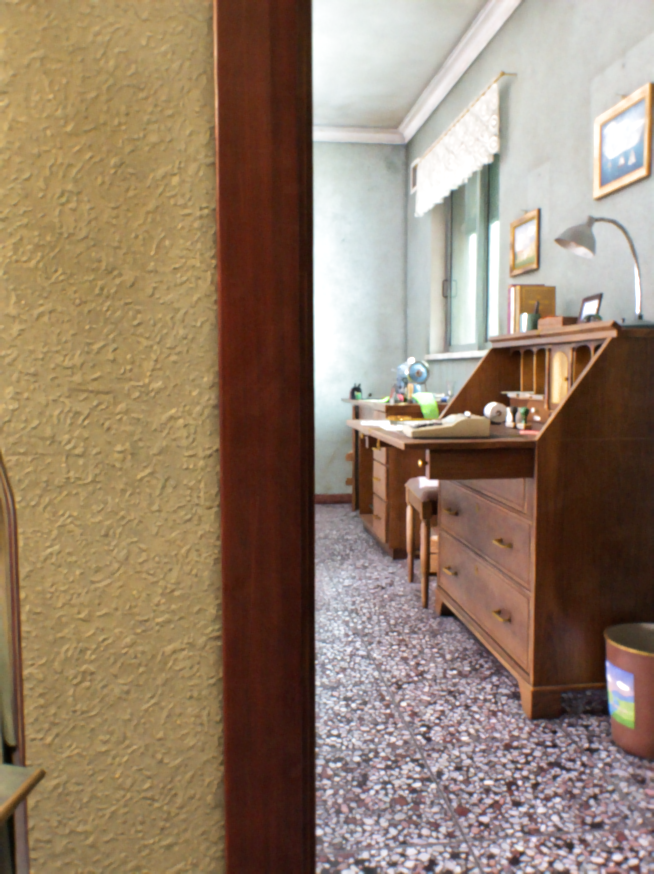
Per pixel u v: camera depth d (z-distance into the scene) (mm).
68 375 632
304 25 634
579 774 1797
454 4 3486
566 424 2027
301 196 645
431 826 1594
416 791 1727
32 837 658
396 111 4922
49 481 637
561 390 2494
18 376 627
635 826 1592
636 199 2401
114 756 662
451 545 2800
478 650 2595
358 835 1564
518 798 1697
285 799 672
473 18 3626
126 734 661
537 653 2067
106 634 653
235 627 652
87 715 656
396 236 5394
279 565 654
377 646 2636
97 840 665
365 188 5341
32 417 631
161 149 628
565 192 2896
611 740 1961
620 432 2048
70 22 611
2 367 625
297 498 655
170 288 637
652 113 2301
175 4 620
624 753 1895
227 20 613
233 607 651
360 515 4616
